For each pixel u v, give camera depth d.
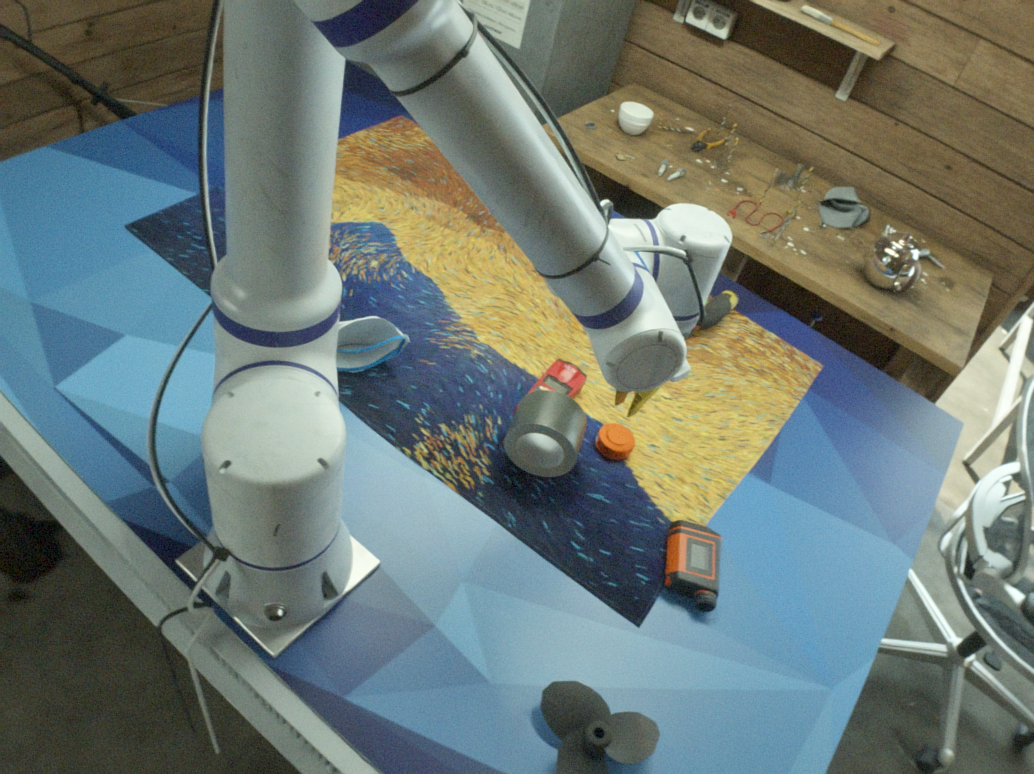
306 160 0.758
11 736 1.519
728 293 1.631
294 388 0.879
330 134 0.764
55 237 1.393
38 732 1.540
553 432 1.166
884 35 1.892
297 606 0.954
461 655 1.007
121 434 1.128
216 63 2.888
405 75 0.588
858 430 1.489
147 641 1.739
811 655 1.113
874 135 2.037
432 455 1.223
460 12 0.587
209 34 0.729
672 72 2.287
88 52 2.416
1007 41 1.729
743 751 0.989
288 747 1.435
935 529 2.529
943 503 2.625
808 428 1.462
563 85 2.164
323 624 0.995
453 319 1.462
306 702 0.920
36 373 1.169
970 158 1.928
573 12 1.973
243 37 0.662
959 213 2.007
